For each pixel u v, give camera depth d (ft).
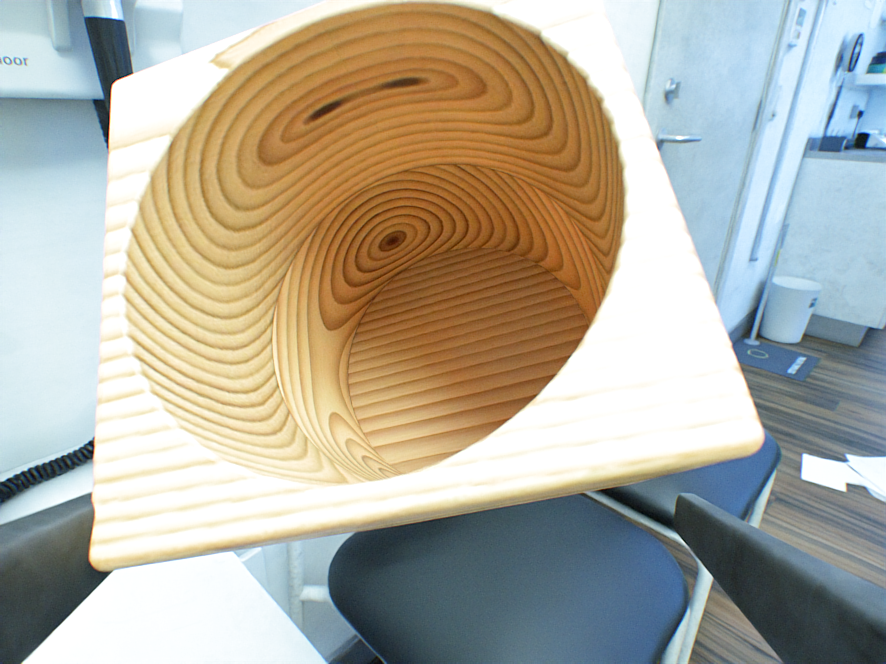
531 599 2.203
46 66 1.345
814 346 8.606
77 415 1.829
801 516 4.977
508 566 2.355
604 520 2.677
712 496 2.920
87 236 1.691
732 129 5.740
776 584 0.242
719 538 0.290
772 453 3.381
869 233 8.075
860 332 8.507
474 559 2.392
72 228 1.655
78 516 0.236
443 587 2.267
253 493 0.230
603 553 2.451
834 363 8.036
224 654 1.164
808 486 5.379
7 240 1.549
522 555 2.414
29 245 1.590
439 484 0.211
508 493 0.205
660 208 0.221
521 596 2.213
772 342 8.723
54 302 1.680
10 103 1.464
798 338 8.677
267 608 1.272
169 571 1.366
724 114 5.434
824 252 8.538
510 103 0.335
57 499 1.602
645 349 0.206
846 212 8.200
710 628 3.882
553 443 0.205
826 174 8.243
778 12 5.680
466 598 2.213
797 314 8.456
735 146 5.978
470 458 0.211
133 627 1.219
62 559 0.225
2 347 1.617
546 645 2.037
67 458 1.694
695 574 4.331
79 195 1.642
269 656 1.162
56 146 1.565
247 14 1.836
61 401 1.780
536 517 2.646
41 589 0.213
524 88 0.311
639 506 2.976
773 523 4.885
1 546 0.198
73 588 0.234
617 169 0.243
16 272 1.587
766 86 6.080
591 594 2.256
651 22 3.812
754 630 3.874
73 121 1.577
